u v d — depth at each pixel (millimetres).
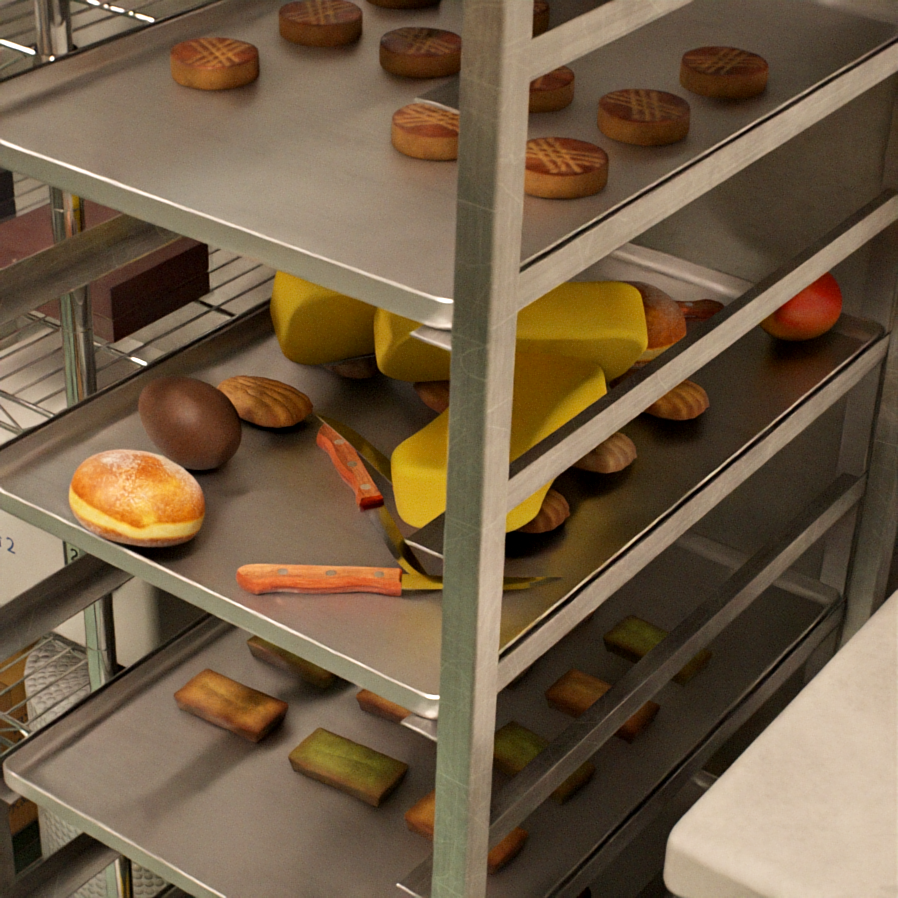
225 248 1089
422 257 1086
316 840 1431
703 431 1438
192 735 1526
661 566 1740
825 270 1389
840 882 1206
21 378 1900
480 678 1099
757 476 1747
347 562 1283
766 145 1236
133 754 1505
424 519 1266
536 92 1261
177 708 1553
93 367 1522
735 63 1312
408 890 1216
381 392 1472
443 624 1090
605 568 1265
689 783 1883
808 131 1575
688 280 1644
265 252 1070
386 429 1427
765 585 1502
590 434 1168
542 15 1389
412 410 1451
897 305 1528
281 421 1403
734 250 1663
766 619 1678
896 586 1707
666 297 1520
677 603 1693
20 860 2406
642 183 1180
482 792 1151
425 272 1070
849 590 1669
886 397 1568
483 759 1137
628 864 1786
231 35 1375
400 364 1402
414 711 1156
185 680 1583
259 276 2021
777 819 1252
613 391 1233
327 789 1478
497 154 932
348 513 1332
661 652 1429
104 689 1552
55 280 1339
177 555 1284
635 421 1447
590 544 1309
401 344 1371
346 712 1555
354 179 1172
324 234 1107
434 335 1018
